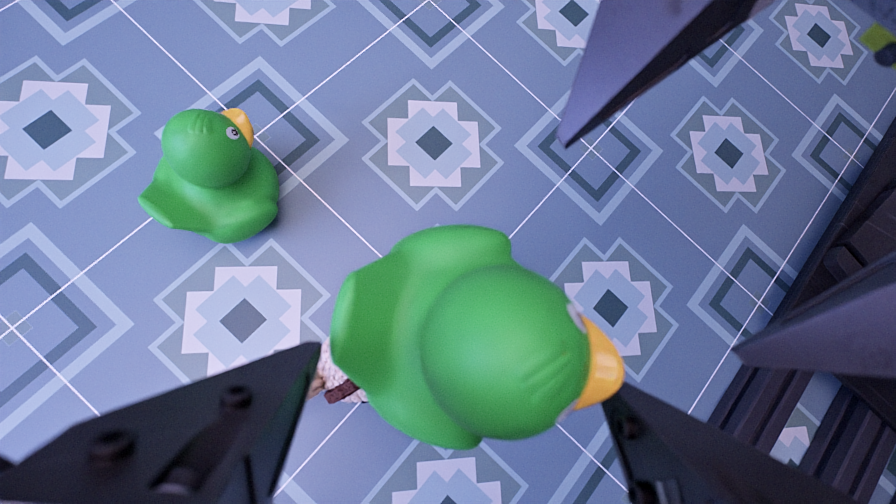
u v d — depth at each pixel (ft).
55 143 0.943
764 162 1.254
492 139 1.123
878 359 0.273
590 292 1.072
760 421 0.982
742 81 1.310
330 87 1.080
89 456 0.202
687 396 1.053
